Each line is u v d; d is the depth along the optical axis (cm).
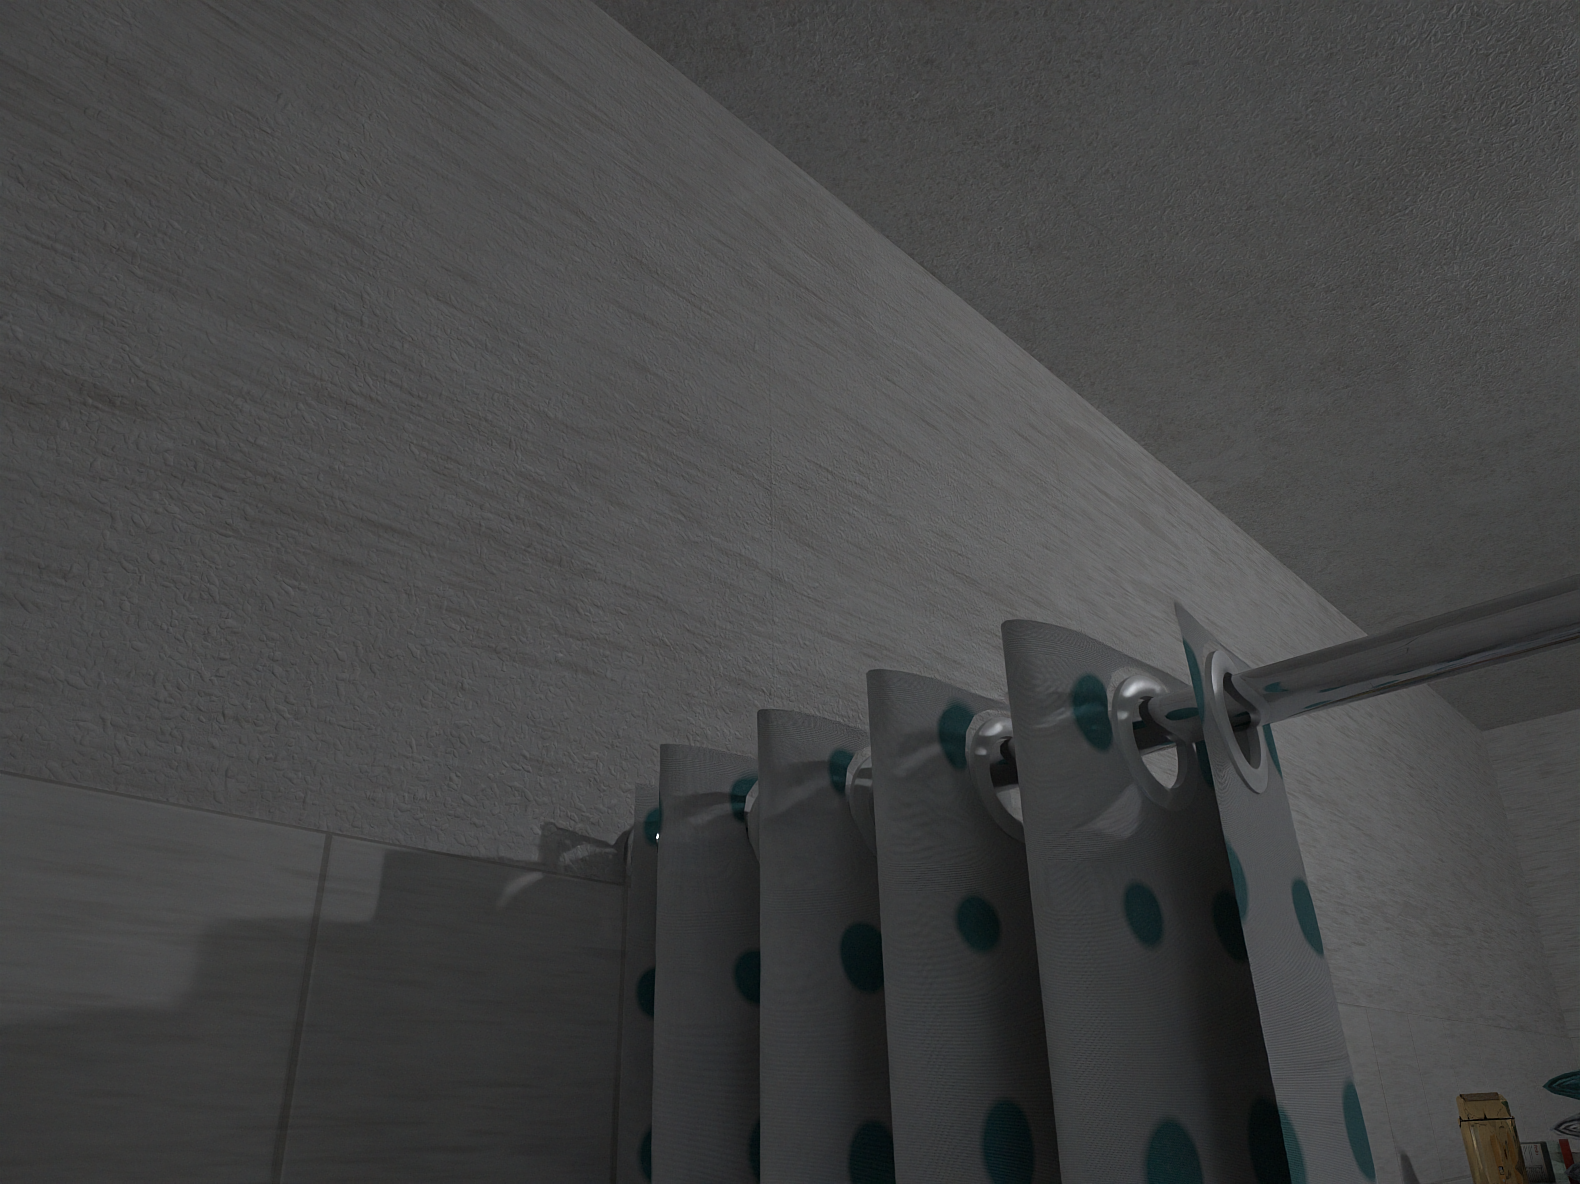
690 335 94.8
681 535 85.8
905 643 103.6
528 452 77.0
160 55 65.3
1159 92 110.0
